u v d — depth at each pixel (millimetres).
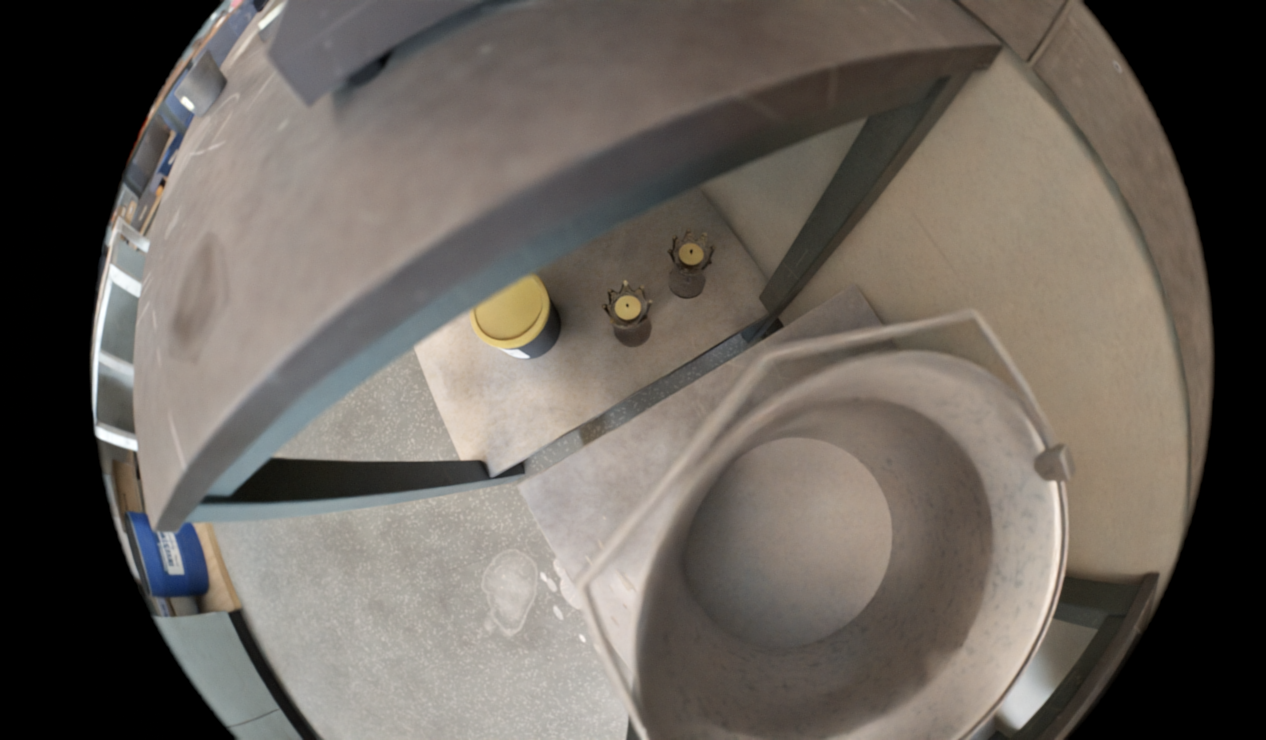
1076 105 113
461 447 627
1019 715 347
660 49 125
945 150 259
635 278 684
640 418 453
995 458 217
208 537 714
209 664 344
